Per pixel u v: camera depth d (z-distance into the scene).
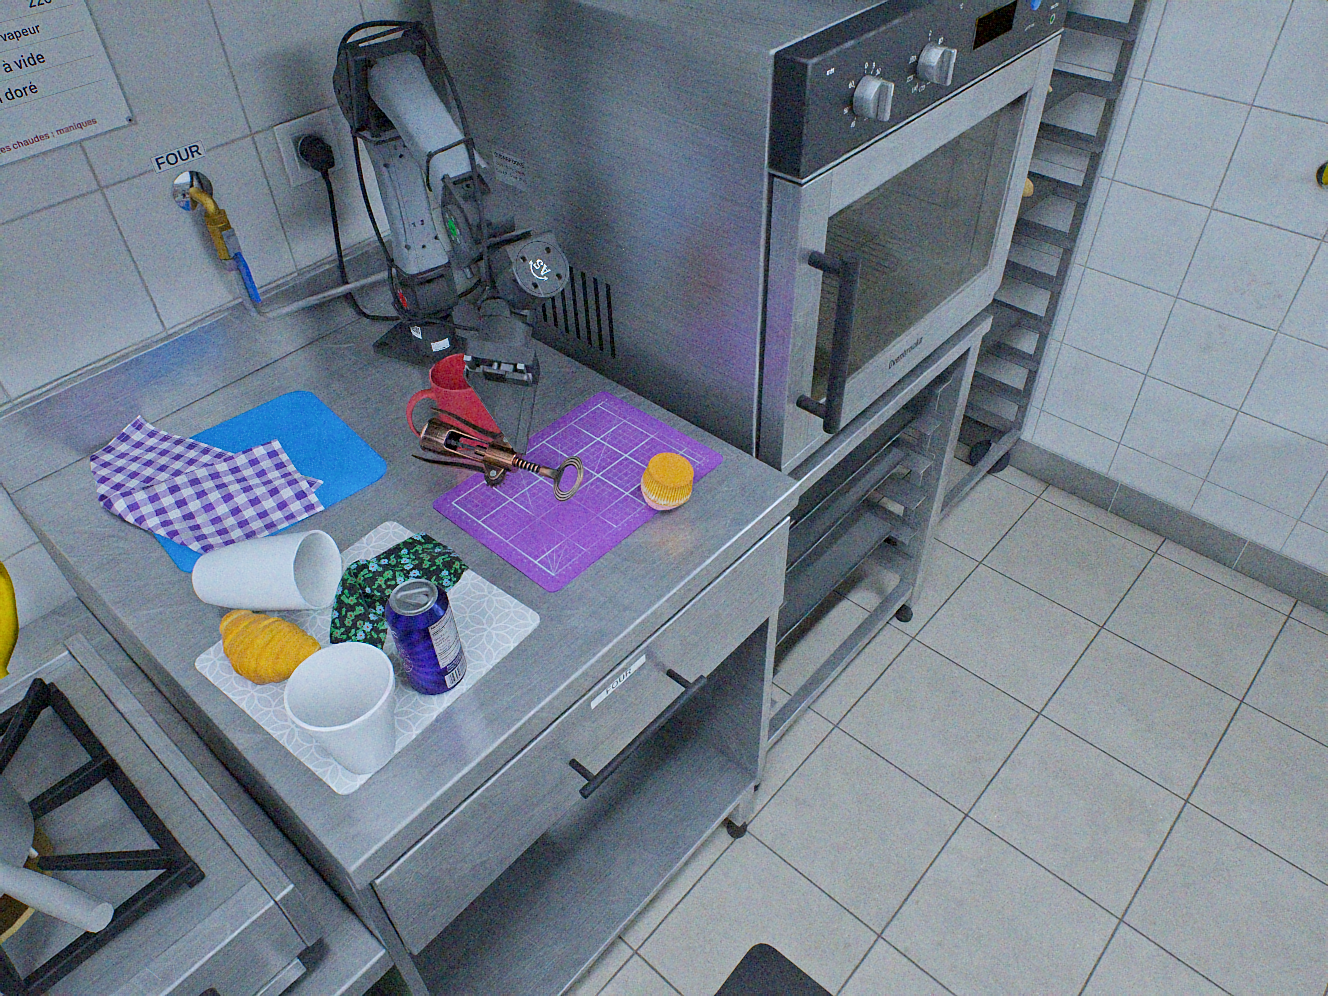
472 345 0.999
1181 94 1.798
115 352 1.237
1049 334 2.202
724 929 1.671
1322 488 2.011
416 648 0.898
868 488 1.766
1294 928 1.650
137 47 1.099
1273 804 1.817
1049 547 2.313
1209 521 2.225
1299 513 2.074
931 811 1.823
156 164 1.171
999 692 2.014
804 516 1.574
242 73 1.199
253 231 1.304
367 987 0.980
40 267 1.126
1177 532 2.294
